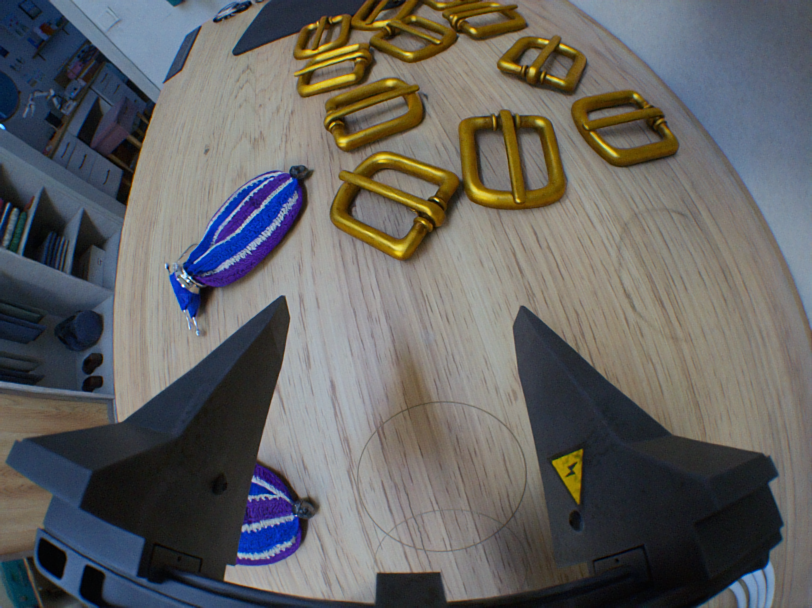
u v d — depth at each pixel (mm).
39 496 617
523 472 131
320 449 151
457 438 141
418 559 128
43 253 1002
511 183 153
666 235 141
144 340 195
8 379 717
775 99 83
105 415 1154
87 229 1414
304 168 188
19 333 858
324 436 152
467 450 138
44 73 1057
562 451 74
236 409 70
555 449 78
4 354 723
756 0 54
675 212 143
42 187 952
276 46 263
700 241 136
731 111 122
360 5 250
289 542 134
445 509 133
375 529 136
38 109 1095
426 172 166
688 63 135
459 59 201
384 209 177
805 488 81
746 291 123
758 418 106
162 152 256
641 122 160
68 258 1148
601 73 176
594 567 54
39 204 1027
